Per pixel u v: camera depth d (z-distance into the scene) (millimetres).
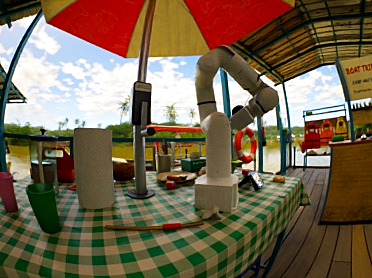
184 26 1191
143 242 194
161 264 141
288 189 376
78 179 293
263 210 282
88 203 286
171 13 1048
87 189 291
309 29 1500
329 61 2119
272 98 386
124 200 379
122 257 144
